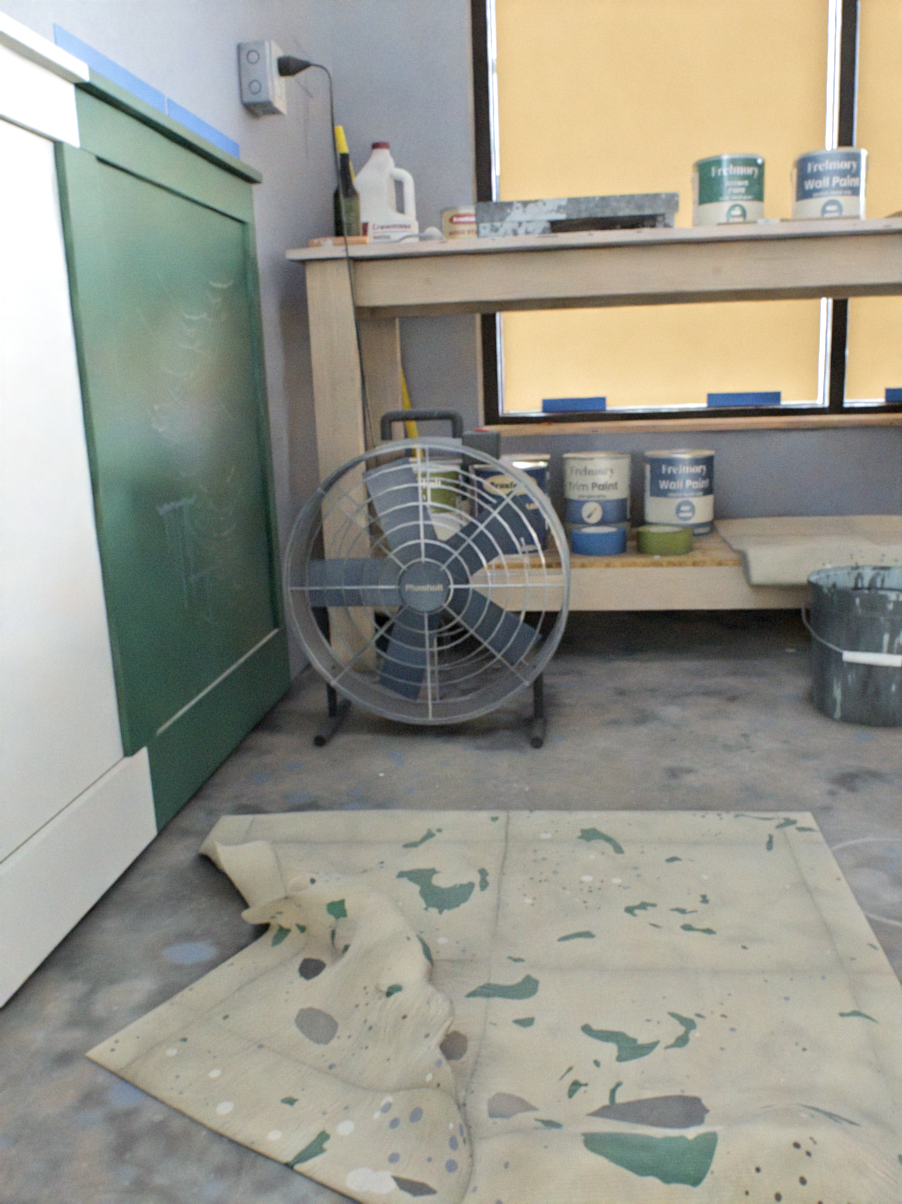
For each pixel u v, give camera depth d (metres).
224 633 1.647
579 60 2.529
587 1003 0.964
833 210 2.104
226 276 1.670
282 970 1.037
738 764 1.533
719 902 1.137
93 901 1.163
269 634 1.879
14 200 1.034
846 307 2.546
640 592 2.034
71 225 1.132
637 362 2.681
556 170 2.596
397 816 1.394
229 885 1.223
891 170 2.499
